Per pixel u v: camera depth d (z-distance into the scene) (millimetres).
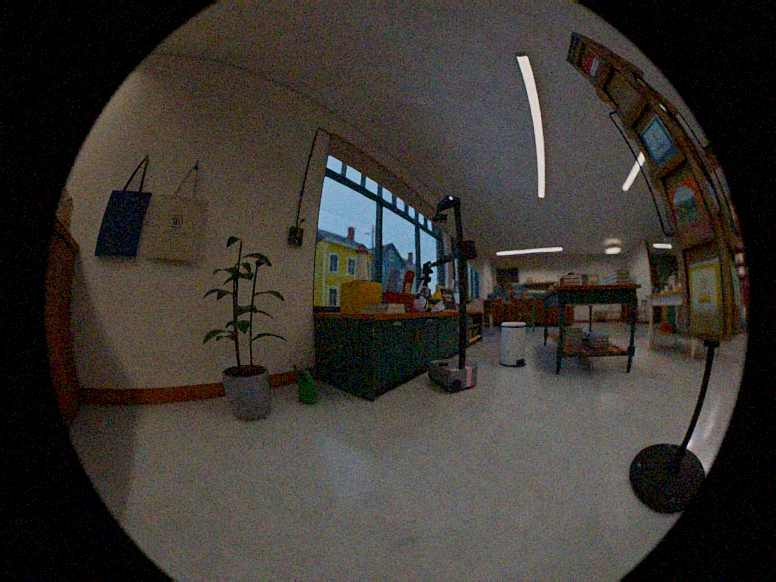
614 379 890
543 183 2523
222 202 912
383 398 1227
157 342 591
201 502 189
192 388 748
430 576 149
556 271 6733
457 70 970
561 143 1546
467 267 5105
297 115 1231
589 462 350
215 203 871
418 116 1699
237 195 993
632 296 895
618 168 1355
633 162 1017
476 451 635
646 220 2080
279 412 906
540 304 5452
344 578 136
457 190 3374
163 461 224
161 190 508
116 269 325
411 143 2203
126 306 407
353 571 161
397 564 190
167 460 243
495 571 124
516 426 757
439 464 587
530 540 178
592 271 5699
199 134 593
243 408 729
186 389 711
